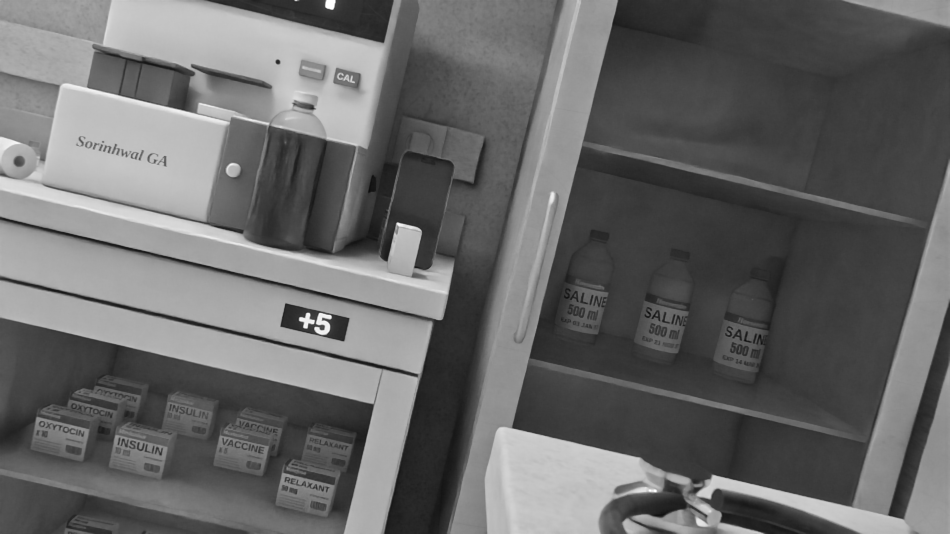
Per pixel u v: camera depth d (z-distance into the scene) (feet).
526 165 4.474
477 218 5.547
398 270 3.771
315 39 4.201
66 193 3.870
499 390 3.738
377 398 3.642
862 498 3.774
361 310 3.612
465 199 5.537
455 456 4.612
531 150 4.354
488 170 5.522
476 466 3.765
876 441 3.754
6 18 5.451
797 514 1.226
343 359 3.647
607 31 3.616
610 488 1.405
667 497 1.256
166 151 3.919
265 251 3.529
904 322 3.726
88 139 3.915
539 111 4.464
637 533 1.224
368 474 3.668
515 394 3.739
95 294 3.608
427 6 5.441
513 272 3.702
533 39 5.457
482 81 5.478
